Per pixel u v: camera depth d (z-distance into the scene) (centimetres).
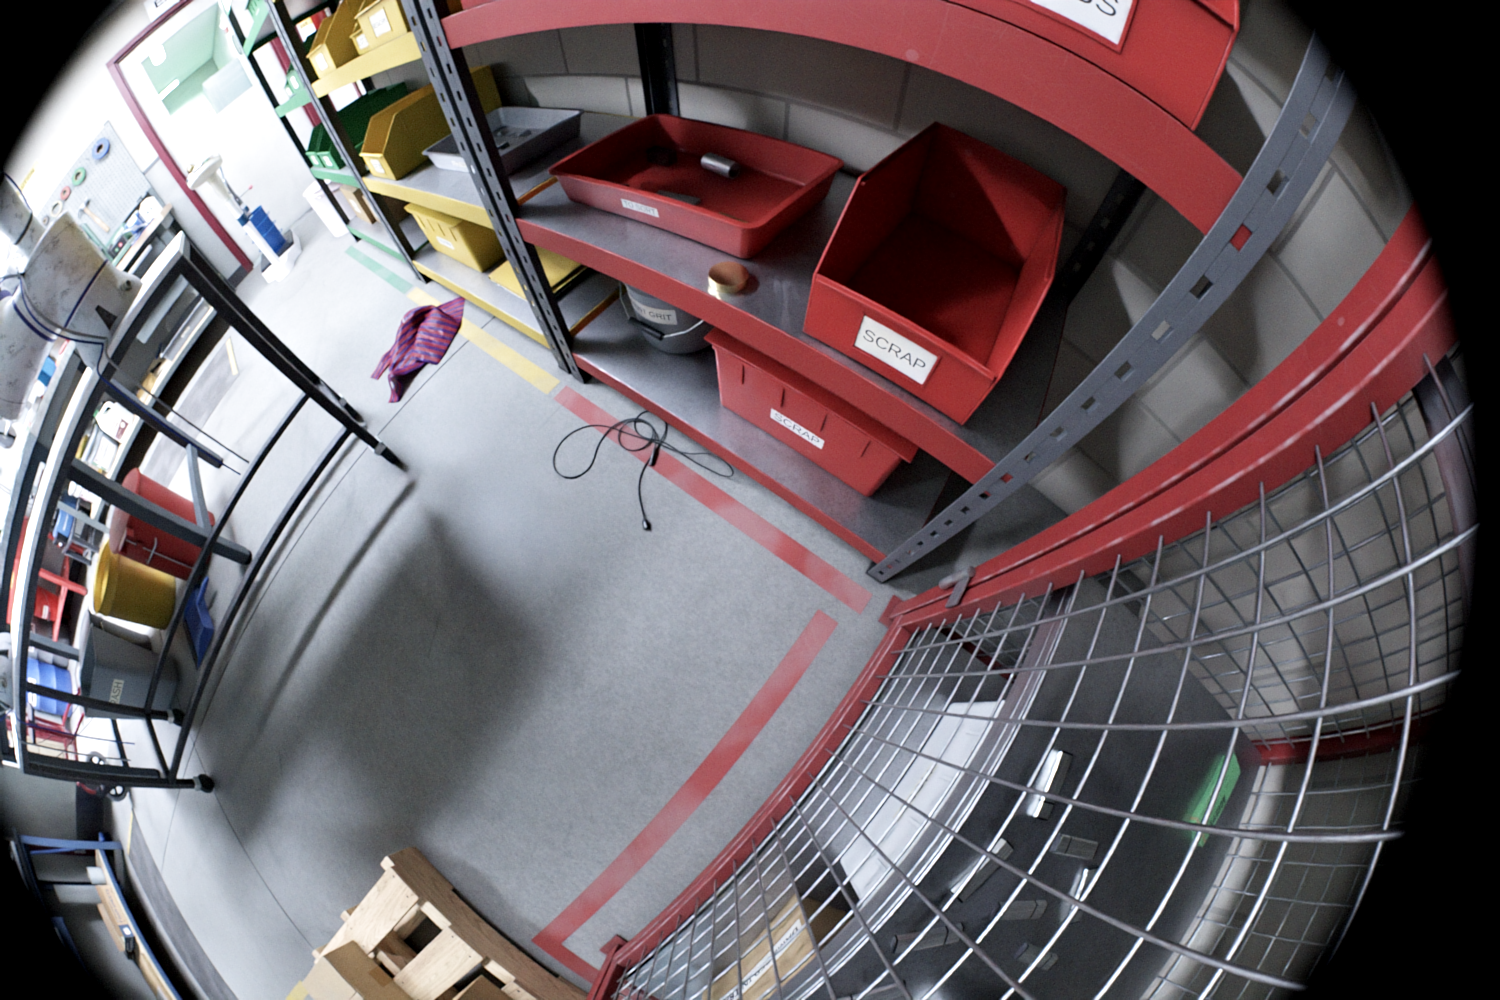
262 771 71.5
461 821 71.6
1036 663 33.9
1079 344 58.8
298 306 142.2
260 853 60.4
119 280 23.3
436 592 90.9
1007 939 22.0
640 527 94.6
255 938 44.2
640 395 92.6
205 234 126.8
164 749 67.6
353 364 120.9
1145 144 10.8
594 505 96.9
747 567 90.4
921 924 24.5
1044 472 87.3
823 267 41.2
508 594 90.3
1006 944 21.7
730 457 88.4
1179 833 21.6
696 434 90.2
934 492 81.6
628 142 64.5
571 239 59.0
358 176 85.6
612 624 87.3
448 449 104.7
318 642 86.5
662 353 96.5
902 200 51.2
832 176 55.8
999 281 52.3
